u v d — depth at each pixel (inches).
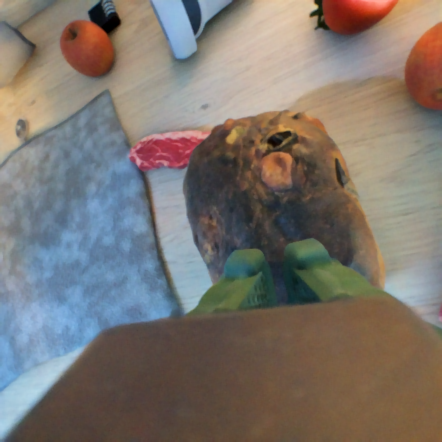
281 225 7.08
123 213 13.28
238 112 12.38
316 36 11.77
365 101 10.56
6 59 17.05
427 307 8.71
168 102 13.88
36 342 13.63
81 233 14.03
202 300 4.31
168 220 12.58
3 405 13.86
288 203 7.01
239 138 8.31
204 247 8.05
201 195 8.12
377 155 10.05
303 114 8.29
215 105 12.88
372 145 10.18
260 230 7.10
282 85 11.89
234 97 12.60
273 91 11.98
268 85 12.12
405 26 10.57
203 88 13.30
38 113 17.31
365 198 9.92
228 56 13.15
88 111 15.47
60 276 13.97
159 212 12.83
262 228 7.10
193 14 13.02
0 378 14.00
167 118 13.71
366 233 6.78
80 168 14.92
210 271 8.12
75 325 13.01
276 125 7.98
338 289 3.68
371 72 10.69
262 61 12.45
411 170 9.59
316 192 6.91
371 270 6.47
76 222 14.29
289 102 11.63
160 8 11.11
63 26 18.12
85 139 15.14
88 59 14.35
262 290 4.54
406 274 9.07
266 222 7.13
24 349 13.81
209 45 13.66
